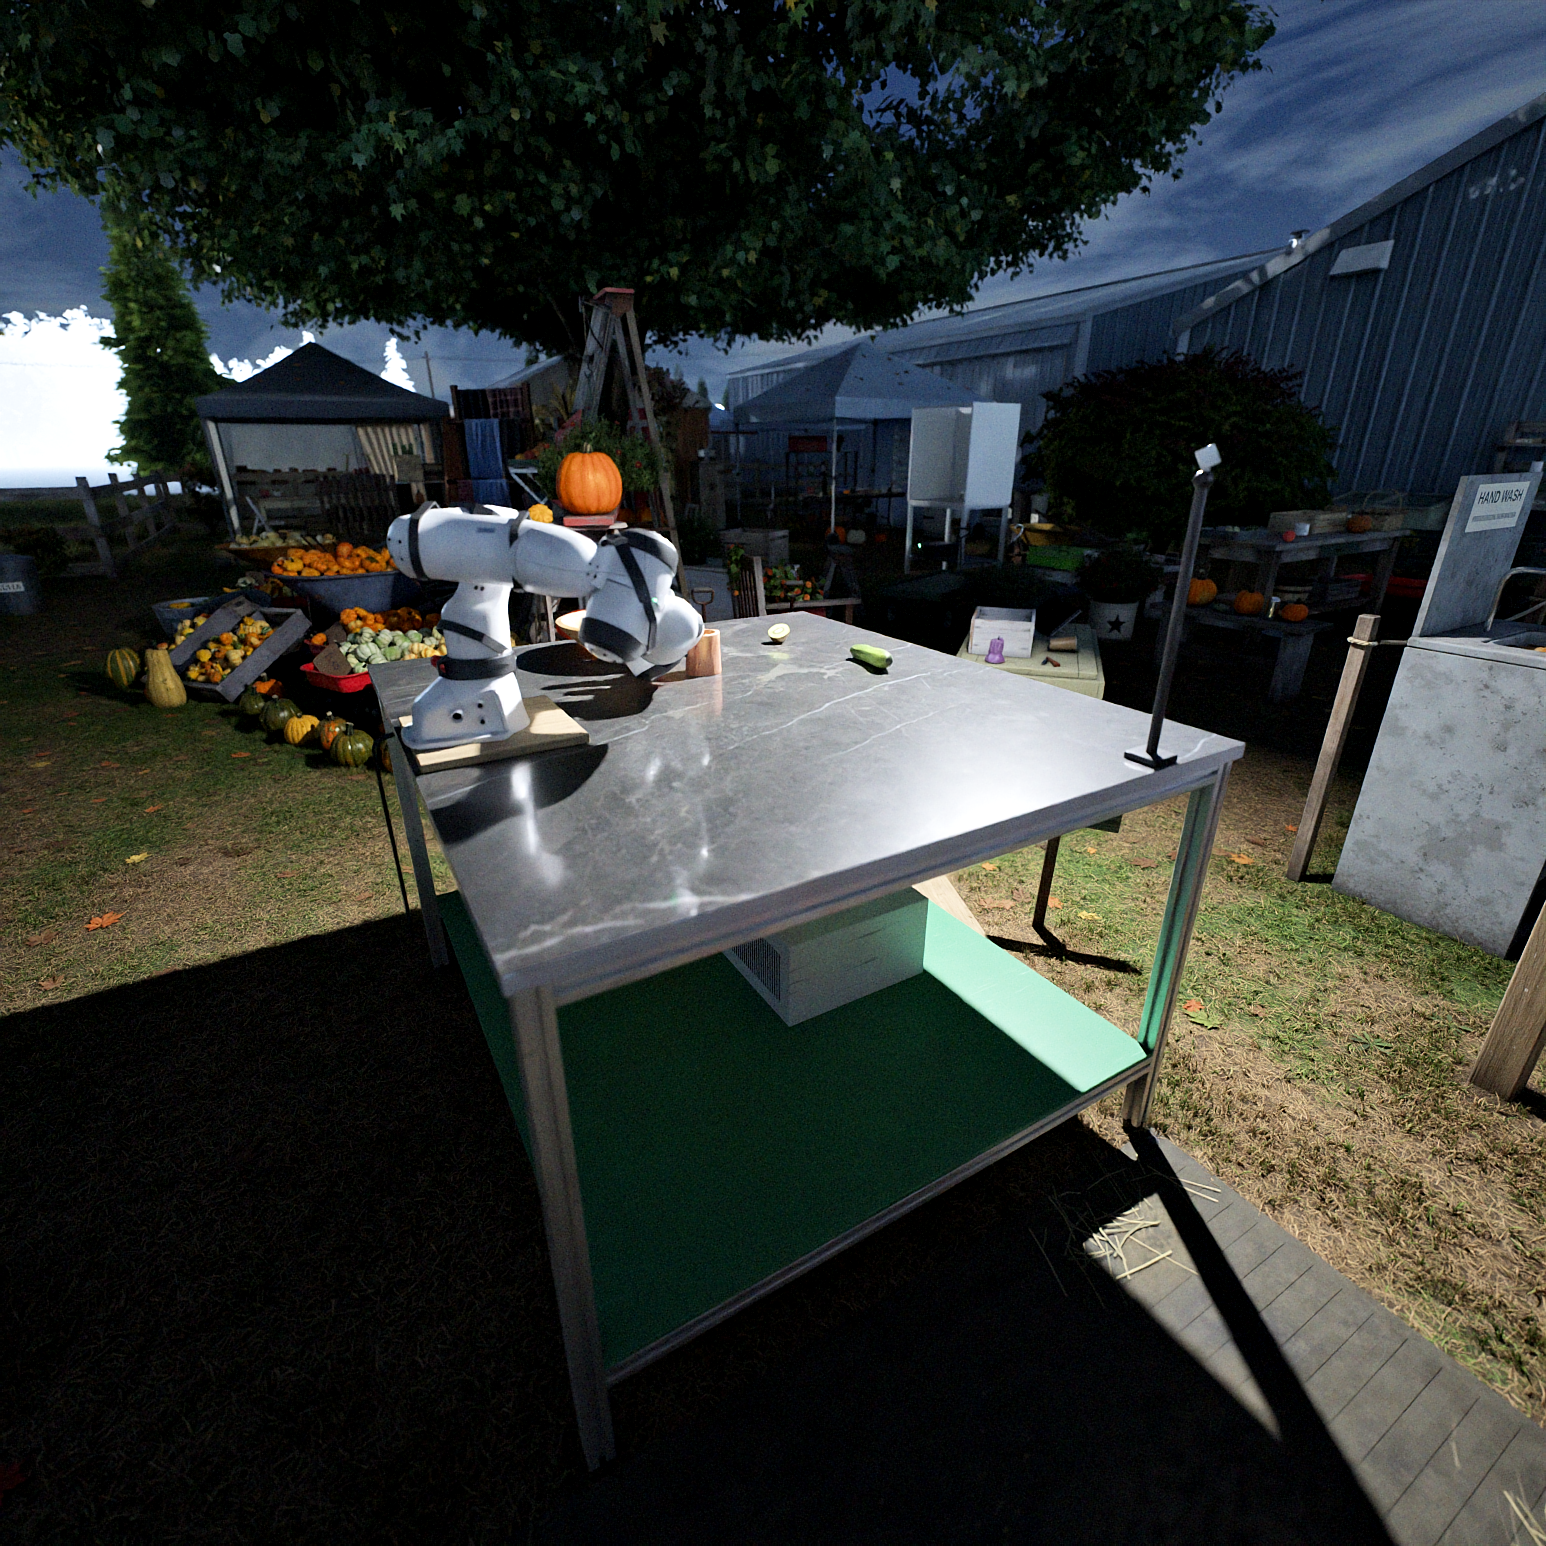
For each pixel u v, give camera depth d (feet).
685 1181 4.449
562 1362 4.250
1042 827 3.940
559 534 3.894
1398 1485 3.724
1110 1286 4.618
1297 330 34.300
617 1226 4.195
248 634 15.936
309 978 7.393
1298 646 14.734
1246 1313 4.467
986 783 4.051
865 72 24.738
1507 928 7.439
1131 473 27.377
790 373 72.449
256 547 22.980
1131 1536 3.559
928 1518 3.625
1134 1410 4.023
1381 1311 4.475
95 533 30.599
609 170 22.702
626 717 5.107
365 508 36.345
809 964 5.517
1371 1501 3.669
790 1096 5.026
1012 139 23.384
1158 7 19.981
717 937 3.099
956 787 4.007
